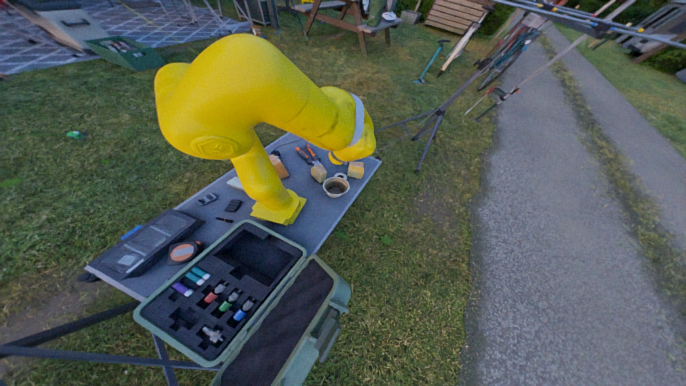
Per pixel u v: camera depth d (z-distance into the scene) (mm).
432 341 864
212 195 547
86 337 695
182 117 137
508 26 7176
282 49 2584
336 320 177
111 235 918
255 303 375
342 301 223
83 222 933
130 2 2729
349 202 621
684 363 967
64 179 1046
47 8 1468
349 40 3206
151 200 1043
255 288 375
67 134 1184
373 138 320
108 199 1015
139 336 727
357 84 2309
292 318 251
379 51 3166
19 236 858
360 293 936
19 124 1209
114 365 674
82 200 992
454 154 1756
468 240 1218
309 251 506
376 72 2623
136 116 1416
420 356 824
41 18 1519
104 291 789
